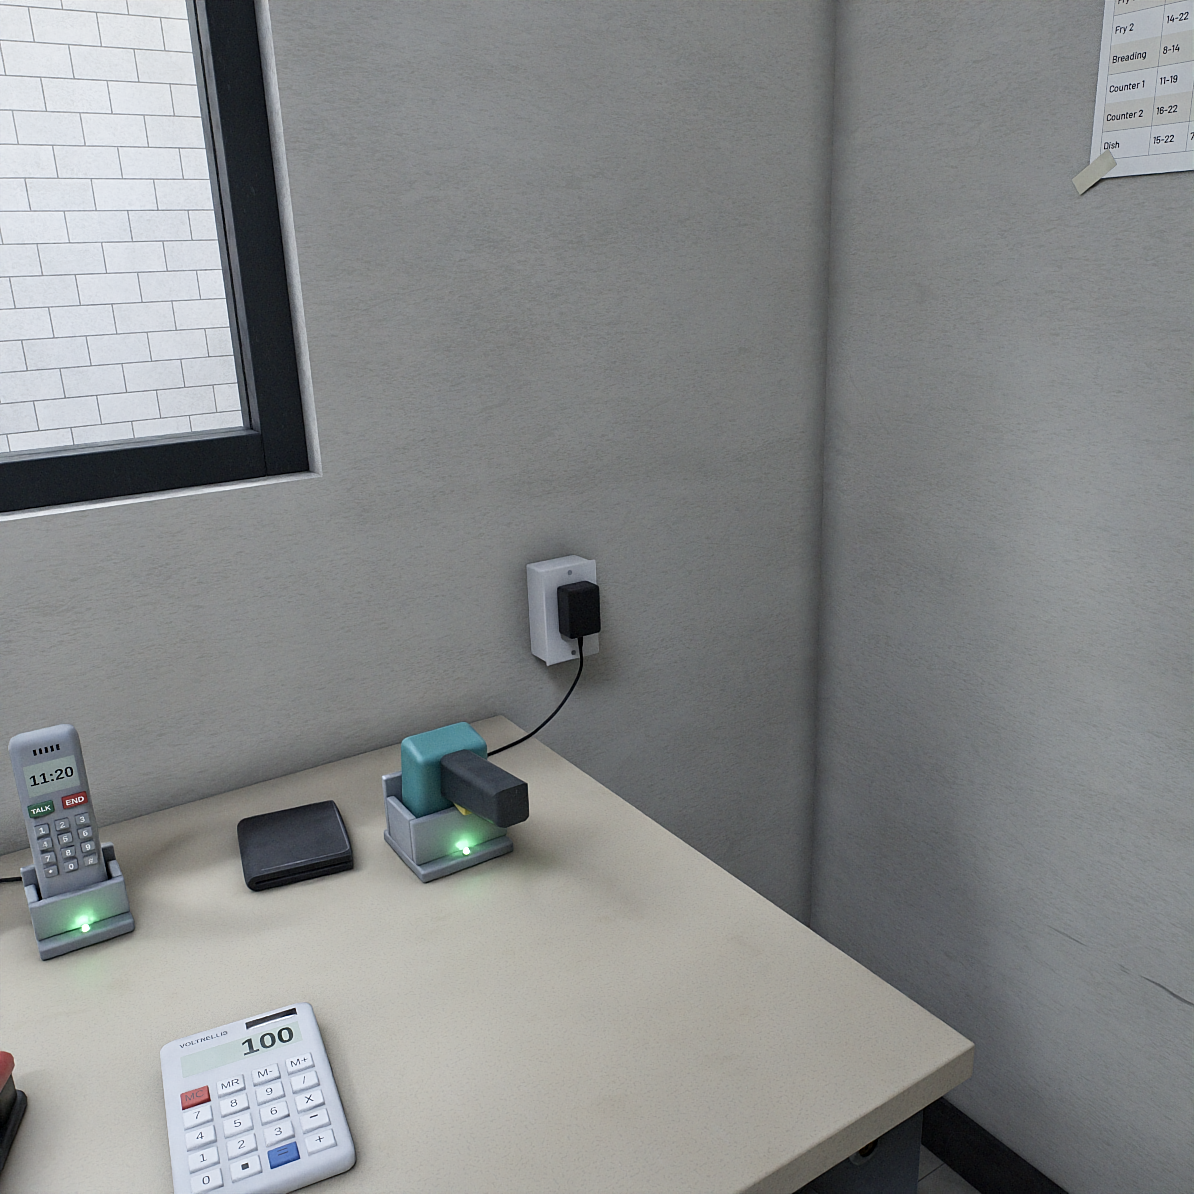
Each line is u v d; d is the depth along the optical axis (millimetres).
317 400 1049
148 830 1018
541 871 926
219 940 845
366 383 1073
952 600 1311
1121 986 1213
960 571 1292
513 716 1269
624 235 1196
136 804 1045
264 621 1073
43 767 813
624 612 1324
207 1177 604
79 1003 777
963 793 1357
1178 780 1105
